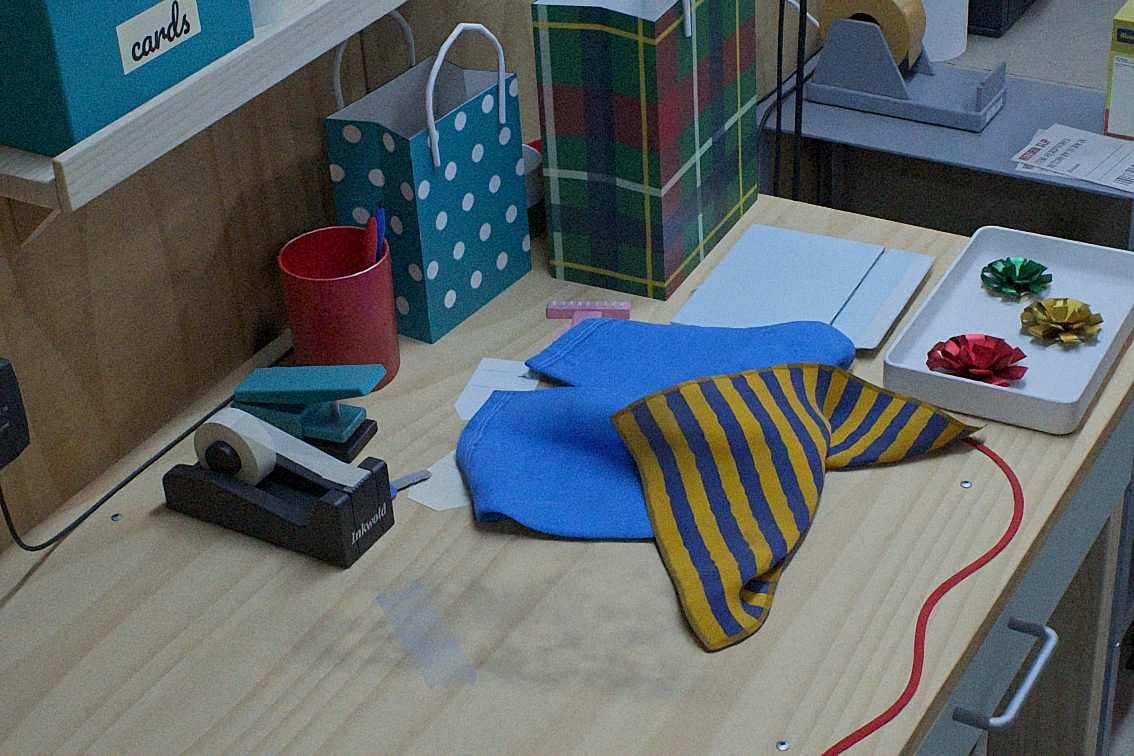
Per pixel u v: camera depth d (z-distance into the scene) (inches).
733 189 64.66
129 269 54.77
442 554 51.46
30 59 44.85
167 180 55.28
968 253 61.06
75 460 54.64
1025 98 85.75
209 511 52.85
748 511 51.21
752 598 49.09
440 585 50.39
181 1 47.55
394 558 51.44
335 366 55.35
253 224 59.08
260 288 60.09
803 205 66.19
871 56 84.00
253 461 52.05
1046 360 57.18
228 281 58.67
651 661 47.50
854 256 62.64
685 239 61.95
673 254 61.32
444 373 58.76
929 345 58.21
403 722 46.21
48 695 47.69
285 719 46.52
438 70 56.46
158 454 55.84
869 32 83.49
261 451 52.12
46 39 44.25
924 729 45.79
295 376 55.45
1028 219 91.38
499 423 55.60
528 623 48.94
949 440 53.68
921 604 48.68
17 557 52.39
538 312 61.38
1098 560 64.59
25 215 50.05
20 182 45.59
